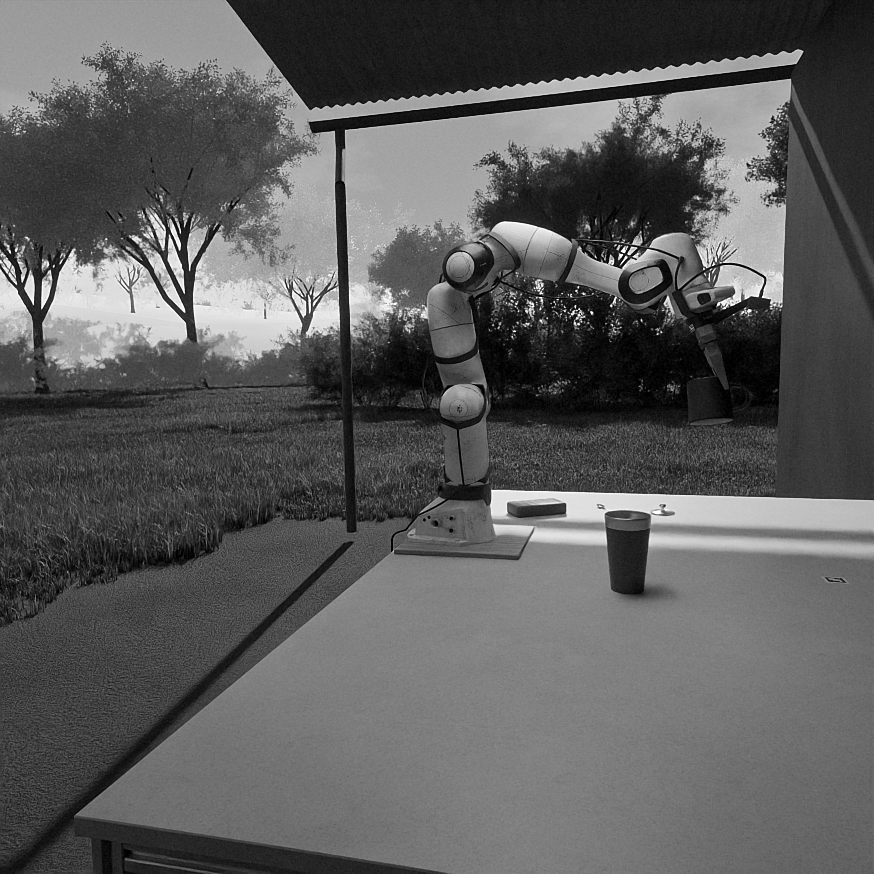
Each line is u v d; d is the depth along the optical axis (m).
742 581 1.469
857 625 1.224
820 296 3.177
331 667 1.091
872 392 2.490
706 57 4.240
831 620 1.248
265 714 0.950
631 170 22.218
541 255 1.624
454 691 1.004
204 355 35.809
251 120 29.652
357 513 5.563
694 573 1.528
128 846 0.747
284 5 3.956
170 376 33.203
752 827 0.708
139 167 29.915
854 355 2.691
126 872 0.756
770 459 7.795
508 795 0.764
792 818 0.721
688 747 0.852
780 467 3.968
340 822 0.725
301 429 12.454
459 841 0.693
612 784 0.781
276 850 0.692
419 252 37.158
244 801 0.764
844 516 2.037
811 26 3.970
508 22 4.001
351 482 4.760
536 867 0.657
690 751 0.843
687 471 7.317
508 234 1.649
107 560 4.240
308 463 7.676
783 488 3.887
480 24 4.025
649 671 1.057
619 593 1.406
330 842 0.696
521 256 1.642
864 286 2.588
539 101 4.553
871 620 1.246
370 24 4.059
